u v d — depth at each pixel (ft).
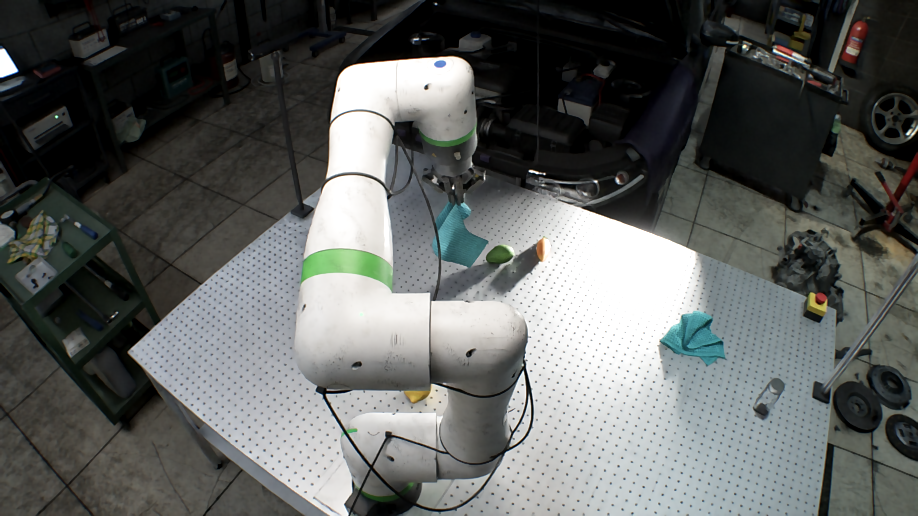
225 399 4.205
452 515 3.583
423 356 2.058
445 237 3.834
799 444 3.895
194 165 11.190
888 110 12.982
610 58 9.164
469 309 2.178
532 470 3.860
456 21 10.467
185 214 9.888
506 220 6.021
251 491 5.935
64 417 6.339
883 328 7.940
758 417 4.133
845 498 5.702
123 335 6.837
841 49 12.591
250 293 5.116
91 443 6.102
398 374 2.079
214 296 5.066
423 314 2.107
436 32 9.265
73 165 10.179
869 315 8.184
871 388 6.958
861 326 7.992
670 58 8.466
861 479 5.880
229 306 4.979
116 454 6.043
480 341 2.100
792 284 7.501
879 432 6.402
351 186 2.414
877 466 6.002
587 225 5.993
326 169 11.020
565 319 4.977
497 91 7.902
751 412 4.176
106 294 6.158
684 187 10.875
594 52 9.475
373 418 3.222
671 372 4.524
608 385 4.435
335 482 3.682
